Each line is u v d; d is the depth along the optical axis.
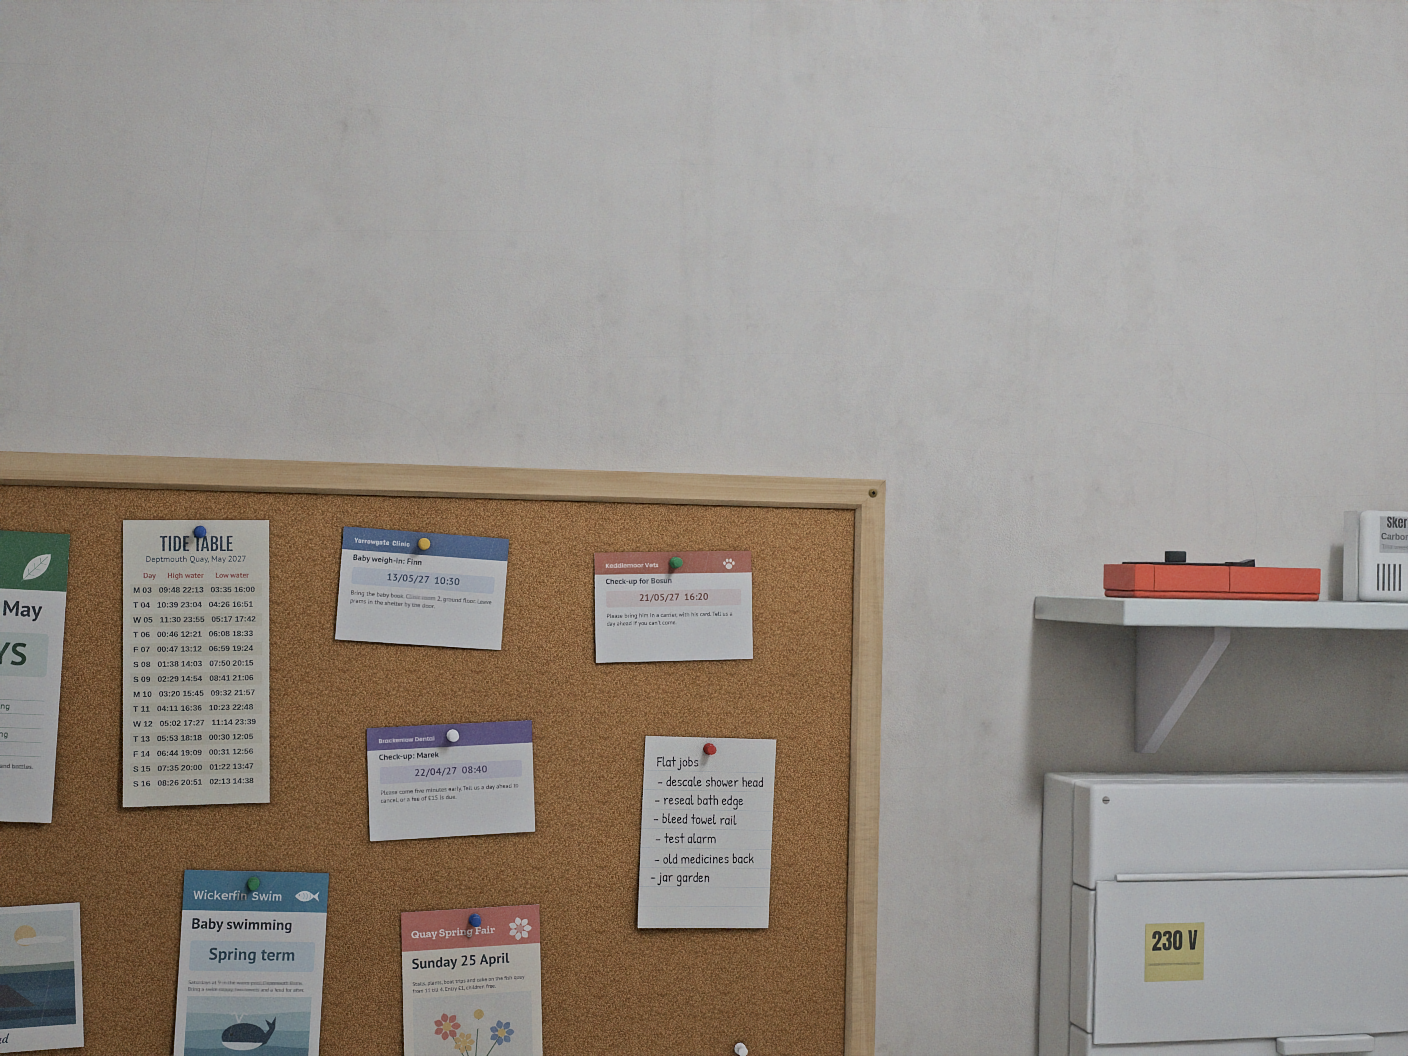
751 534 1.509
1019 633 1.570
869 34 1.550
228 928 1.414
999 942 1.561
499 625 1.462
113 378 1.416
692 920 1.489
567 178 1.494
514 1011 1.460
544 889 1.468
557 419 1.489
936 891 1.550
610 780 1.481
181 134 1.430
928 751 1.551
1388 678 1.644
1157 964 1.481
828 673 1.521
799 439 1.531
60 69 1.411
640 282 1.505
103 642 1.400
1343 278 1.641
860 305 1.545
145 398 1.421
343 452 1.452
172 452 1.424
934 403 1.557
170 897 1.407
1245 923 1.499
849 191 1.544
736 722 1.504
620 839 1.482
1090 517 1.585
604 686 1.481
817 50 1.541
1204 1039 1.489
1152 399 1.600
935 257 1.559
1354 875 1.519
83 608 1.397
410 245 1.466
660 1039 1.486
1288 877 1.506
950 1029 1.551
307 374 1.447
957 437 1.561
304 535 1.433
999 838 1.563
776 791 1.510
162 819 1.407
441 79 1.473
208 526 1.416
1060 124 1.586
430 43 1.472
